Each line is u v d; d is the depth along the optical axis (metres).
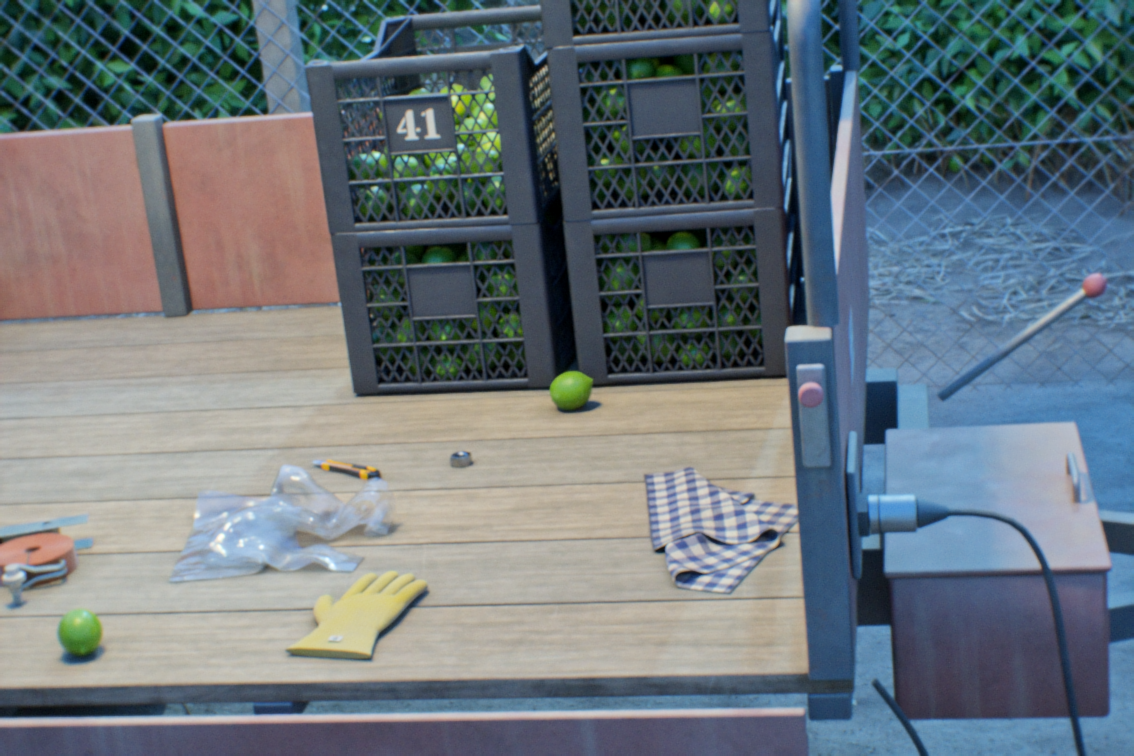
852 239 2.989
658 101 3.204
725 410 3.202
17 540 2.865
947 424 5.071
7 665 2.540
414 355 3.421
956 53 7.812
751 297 3.292
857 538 2.324
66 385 3.703
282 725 2.345
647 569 2.628
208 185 4.016
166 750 2.379
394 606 2.549
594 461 3.038
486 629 2.500
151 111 8.217
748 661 2.343
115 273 4.111
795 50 2.085
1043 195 7.207
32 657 2.556
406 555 2.756
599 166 3.252
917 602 2.435
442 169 3.300
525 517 2.847
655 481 2.928
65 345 3.969
